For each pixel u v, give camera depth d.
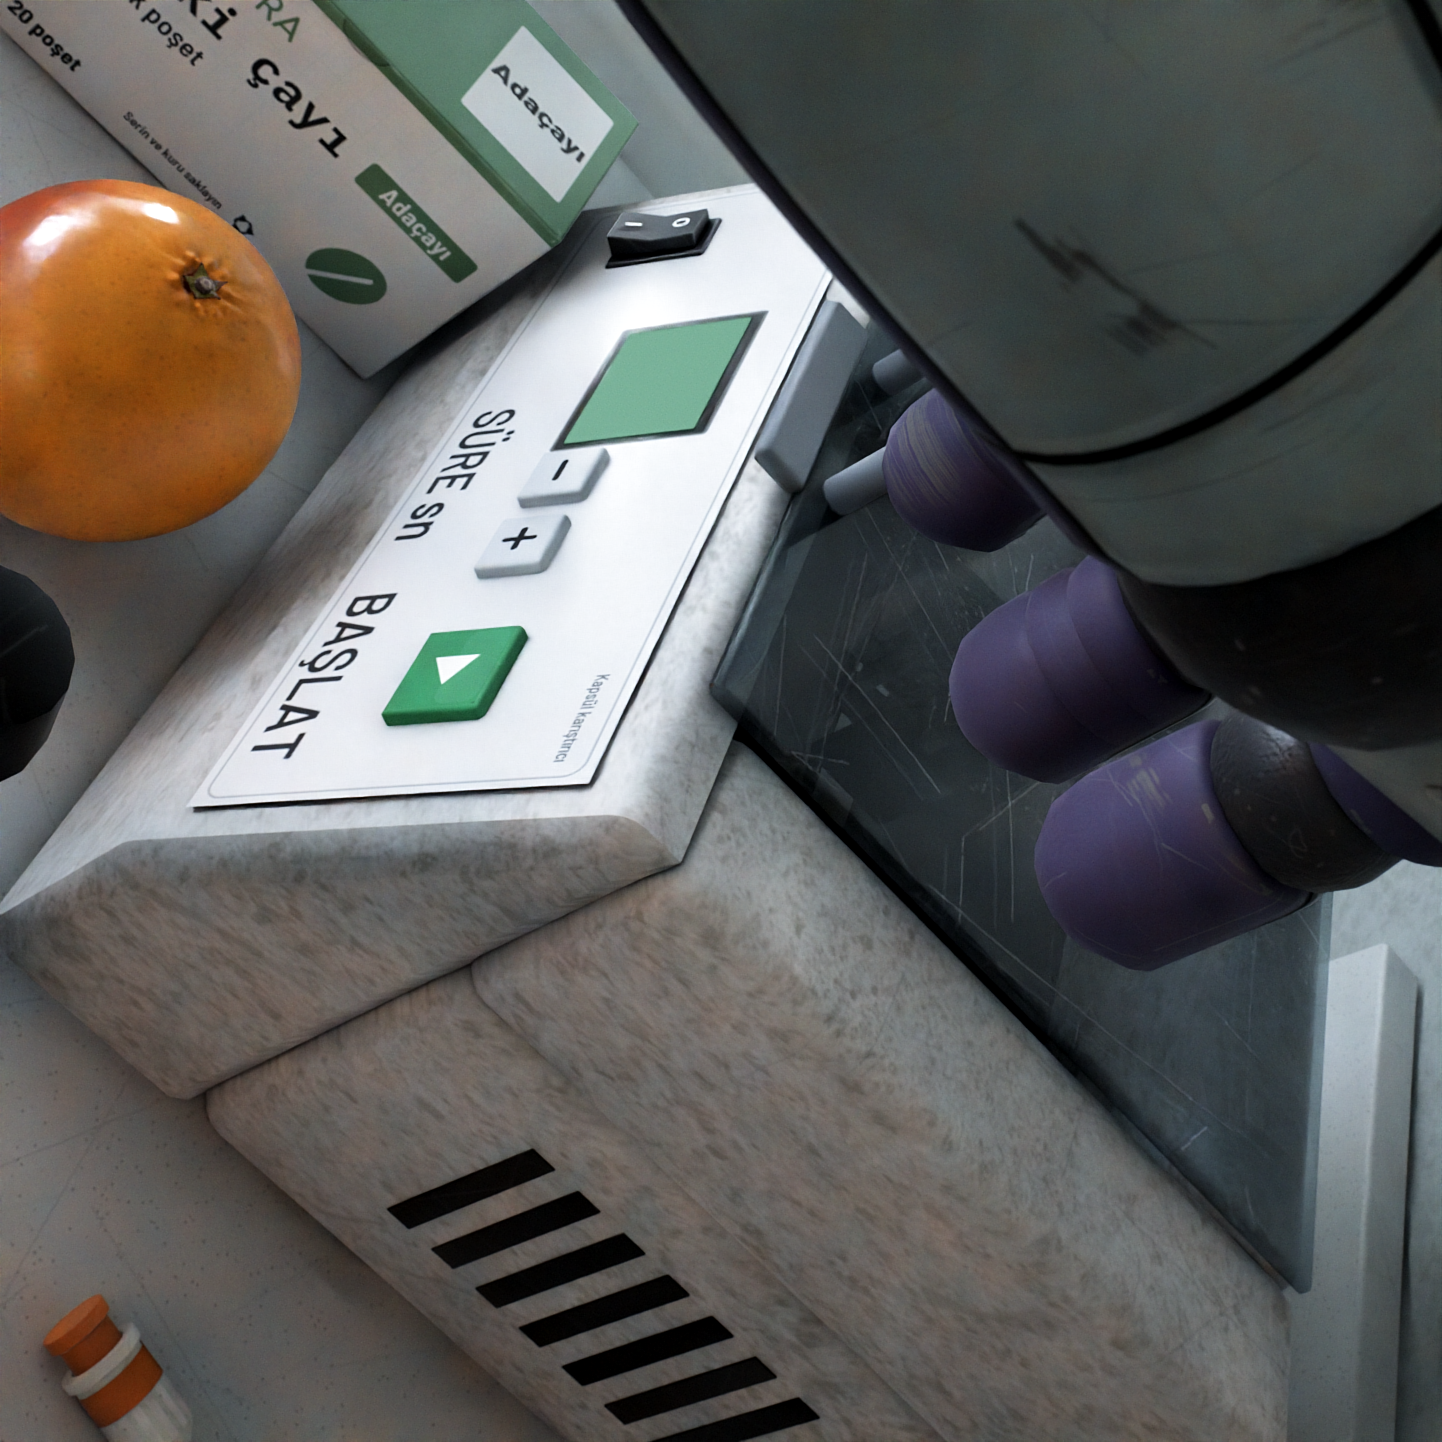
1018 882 0.512
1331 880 0.145
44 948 0.403
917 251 0.080
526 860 0.360
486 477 0.466
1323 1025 0.681
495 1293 0.423
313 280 0.554
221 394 0.439
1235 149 0.074
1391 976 0.685
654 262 0.537
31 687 0.248
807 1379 0.412
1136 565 0.091
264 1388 0.418
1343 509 0.084
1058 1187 0.388
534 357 0.510
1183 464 0.084
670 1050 0.373
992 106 0.074
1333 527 0.085
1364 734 0.093
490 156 0.524
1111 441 0.084
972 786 0.517
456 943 0.373
